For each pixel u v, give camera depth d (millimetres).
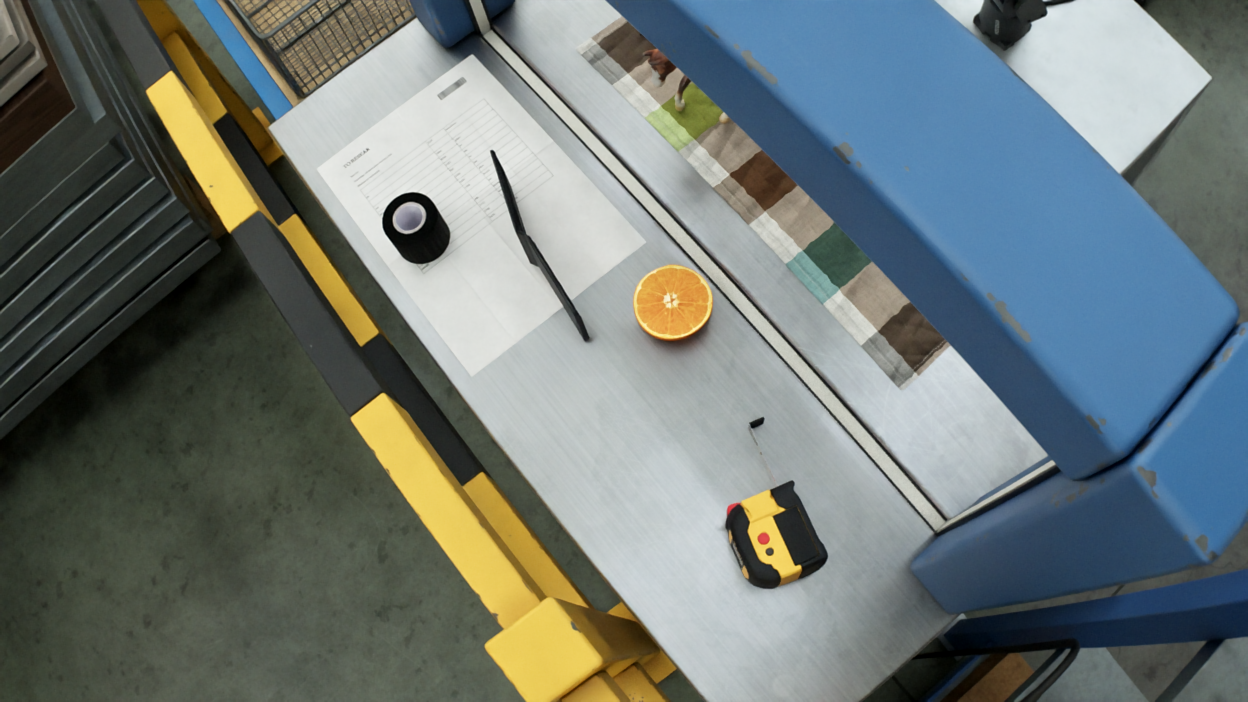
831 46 431
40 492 1802
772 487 851
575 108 1018
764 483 853
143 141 1630
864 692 771
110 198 1492
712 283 934
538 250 881
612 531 856
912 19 431
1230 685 583
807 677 784
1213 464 337
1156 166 1731
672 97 1005
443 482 836
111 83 1695
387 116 1045
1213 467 337
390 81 1062
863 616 796
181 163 2039
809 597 810
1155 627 709
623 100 1013
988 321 387
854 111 418
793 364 894
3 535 1777
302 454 1760
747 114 472
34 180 1345
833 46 431
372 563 1670
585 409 900
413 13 1311
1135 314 366
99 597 1704
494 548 810
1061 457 400
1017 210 391
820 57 430
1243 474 333
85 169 1417
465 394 921
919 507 829
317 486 1734
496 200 990
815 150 432
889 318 890
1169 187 1711
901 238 413
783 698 780
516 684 723
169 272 1741
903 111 414
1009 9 952
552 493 876
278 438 1778
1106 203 386
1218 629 599
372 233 996
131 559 1725
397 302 964
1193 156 1726
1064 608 985
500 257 966
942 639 1484
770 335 907
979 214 392
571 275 949
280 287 926
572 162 994
